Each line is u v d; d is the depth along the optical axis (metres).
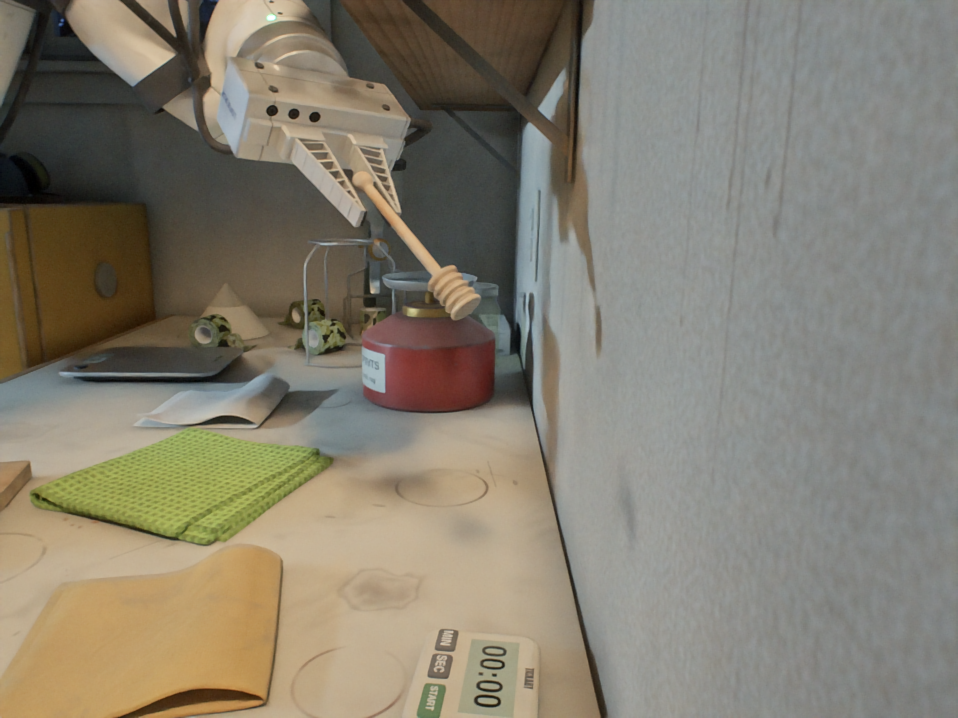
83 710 0.365
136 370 0.993
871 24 0.130
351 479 0.676
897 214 0.121
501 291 1.528
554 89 0.717
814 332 0.150
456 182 1.478
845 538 0.136
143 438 0.776
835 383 0.140
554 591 0.491
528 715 0.349
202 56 0.505
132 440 0.769
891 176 0.123
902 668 0.117
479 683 0.371
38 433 0.786
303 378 1.035
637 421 0.314
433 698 0.356
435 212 1.492
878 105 0.127
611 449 0.374
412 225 1.499
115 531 0.565
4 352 1.103
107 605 0.457
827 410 0.143
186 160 1.473
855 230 0.134
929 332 0.111
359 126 0.466
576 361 0.516
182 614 0.434
